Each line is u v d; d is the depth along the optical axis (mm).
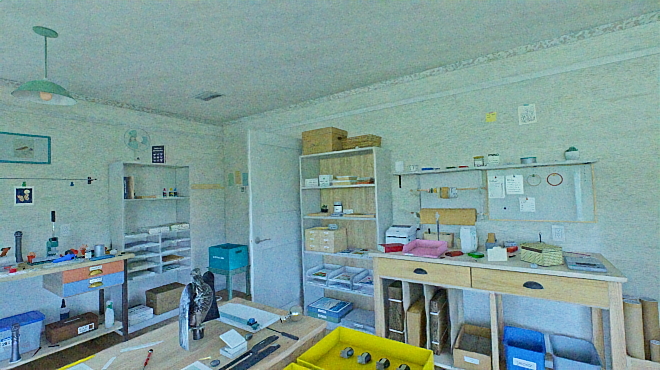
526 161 2178
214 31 1928
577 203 2074
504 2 1735
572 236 2144
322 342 1213
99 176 3121
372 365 1134
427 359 1046
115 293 3072
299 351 1192
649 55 1929
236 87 2958
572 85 2148
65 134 2904
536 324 2261
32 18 1720
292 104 3601
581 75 2120
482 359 1930
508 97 2373
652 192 1918
